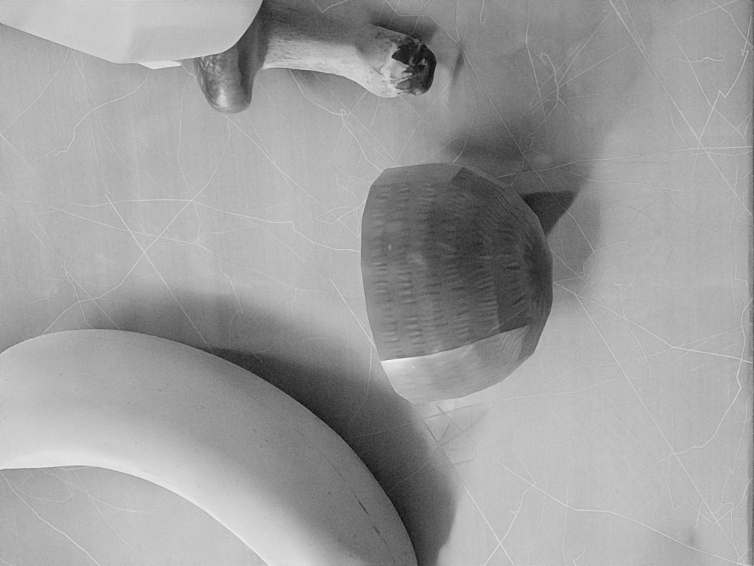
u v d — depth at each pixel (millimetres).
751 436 386
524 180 388
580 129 380
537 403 403
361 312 413
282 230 415
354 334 416
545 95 381
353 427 423
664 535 401
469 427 412
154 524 454
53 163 433
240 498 398
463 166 366
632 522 403
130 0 201
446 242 347
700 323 383
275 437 398
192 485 402
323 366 421
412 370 355
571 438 403
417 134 395
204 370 405
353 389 420
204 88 378
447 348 350
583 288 391
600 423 399
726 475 391
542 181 387
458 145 392
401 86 375
